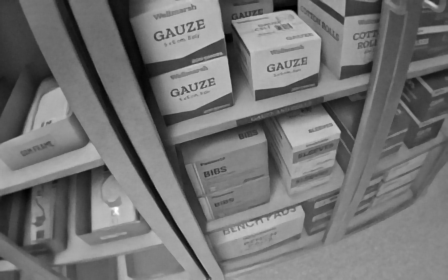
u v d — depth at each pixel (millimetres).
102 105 366
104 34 295
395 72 457
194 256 801
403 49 422
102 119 374
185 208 571
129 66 334
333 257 1072
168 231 620
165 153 458
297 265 1077
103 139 398
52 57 291
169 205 550
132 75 344
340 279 1004
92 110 359
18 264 597
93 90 341
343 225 900
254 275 1075
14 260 579
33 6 242
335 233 933
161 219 578
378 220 1005
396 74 461
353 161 626
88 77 330
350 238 1112
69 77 317
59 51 289
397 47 416
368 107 509
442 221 1055
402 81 479
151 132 413
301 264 1077
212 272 876
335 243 1111
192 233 652
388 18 371
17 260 583
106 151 415
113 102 361
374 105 504
